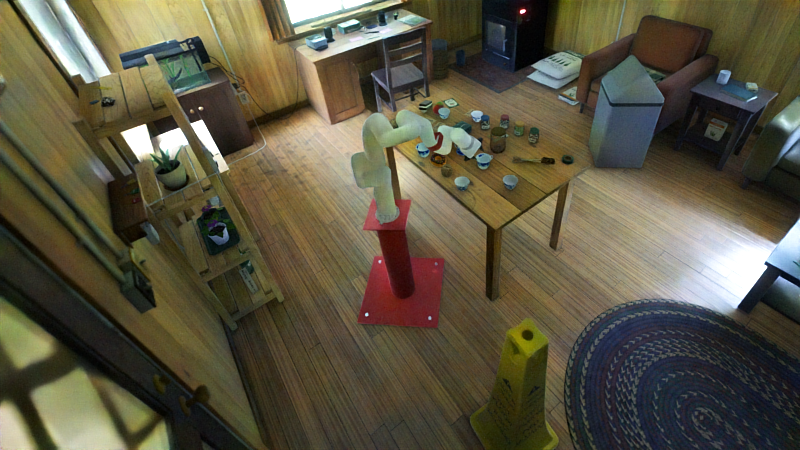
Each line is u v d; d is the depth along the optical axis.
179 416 1.130
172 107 1.616
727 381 1.983
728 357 2.069
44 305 0.787
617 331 2.215
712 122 3.189
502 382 1.506
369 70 4.716
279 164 3.628
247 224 2.814
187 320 1.689
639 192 3.046
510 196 2.066
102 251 1.193
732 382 1.978
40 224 0.926
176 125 3.362
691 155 3.339
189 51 3.198
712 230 2.719
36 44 1.615
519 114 4.004
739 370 2.018
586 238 2.740
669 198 2.977
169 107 1.609
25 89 1.259
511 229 2.846
